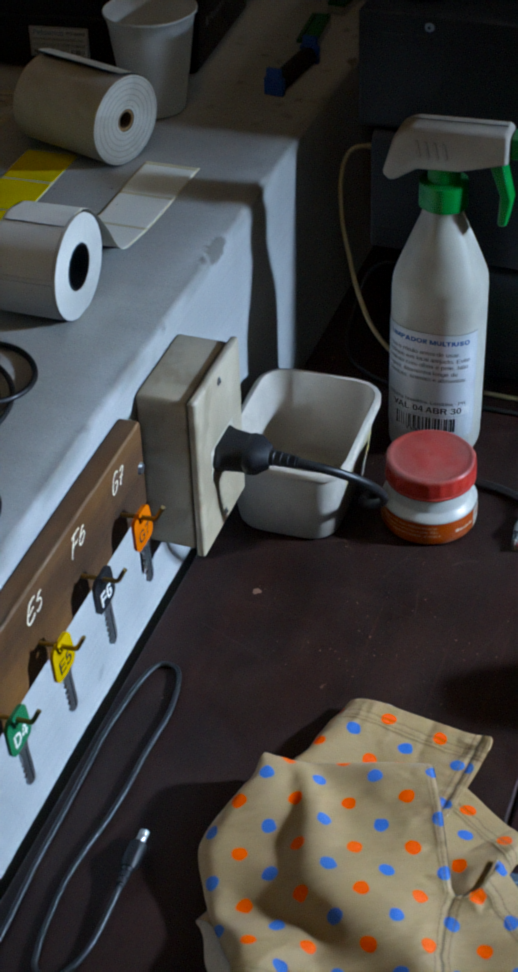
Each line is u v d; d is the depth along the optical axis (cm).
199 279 102.1
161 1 118.8
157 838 90.5
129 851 88.6
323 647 102.1
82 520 87.3
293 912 84.3
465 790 91.9
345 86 125.7
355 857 86.3
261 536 110.6
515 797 92.7
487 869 86.6
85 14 123.3
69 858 89.5
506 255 115.7
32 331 97.4
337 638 102.7
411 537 109.0
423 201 105.7
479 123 102.2
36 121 113.1
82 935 85.4
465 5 108.5
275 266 117.0
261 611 104.9
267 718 97.5
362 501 108.4
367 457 117.1
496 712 97.3
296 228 120.3
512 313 119.1
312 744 94.1
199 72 126.0
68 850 90.0
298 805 88.8
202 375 96.3
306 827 87.3
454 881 86.5
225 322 108.6
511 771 93.6
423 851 87.3
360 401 113.8
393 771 90.9
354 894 83.8
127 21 119.0
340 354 127.4
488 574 107.0
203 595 106.2
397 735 95.4
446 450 108.7
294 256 121.2
